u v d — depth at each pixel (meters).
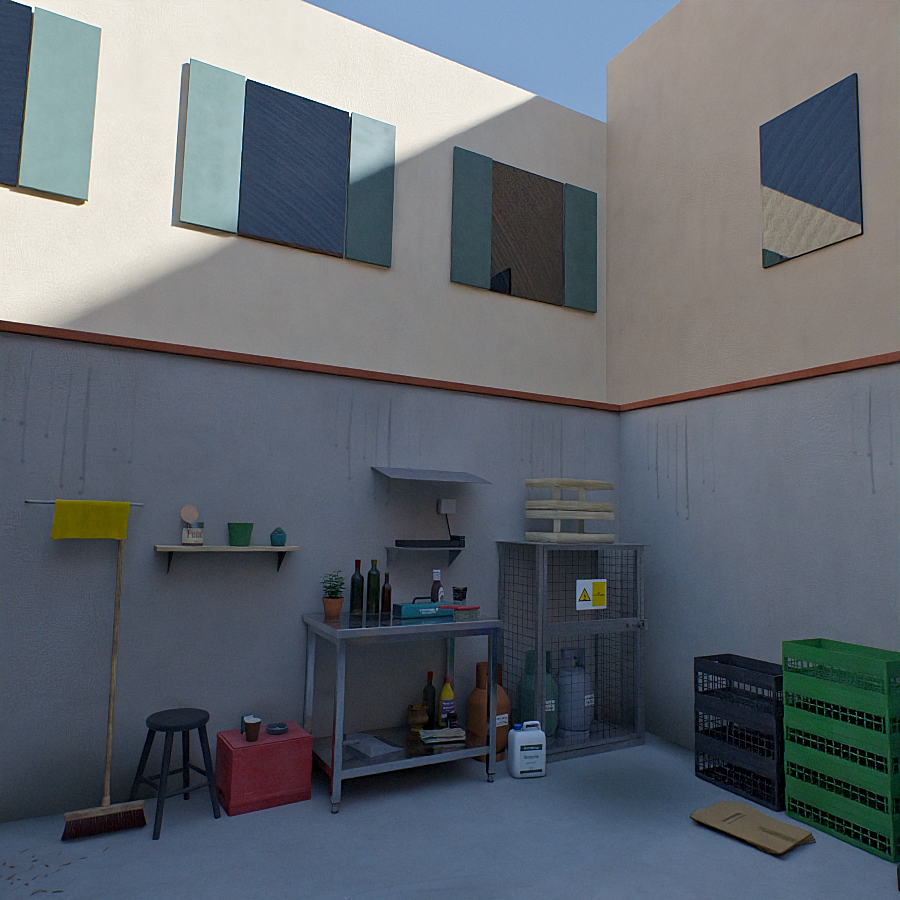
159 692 3.280
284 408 3.686
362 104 6.739
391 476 3.674
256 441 3.599
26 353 3.115
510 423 4.411
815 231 5.820
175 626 3.337
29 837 2.818
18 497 3.058
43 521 3.098
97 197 5.498
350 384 3.885
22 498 3.065
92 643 3.157
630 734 4.147
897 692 2.965
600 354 8.037
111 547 3.226
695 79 7.139
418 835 2.921
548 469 4.534
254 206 6.127
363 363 6.535
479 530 4.234
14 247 5.188
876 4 5.487
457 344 7.072
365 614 3.682
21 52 5.309
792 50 6.139
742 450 3.955
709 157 6.900
